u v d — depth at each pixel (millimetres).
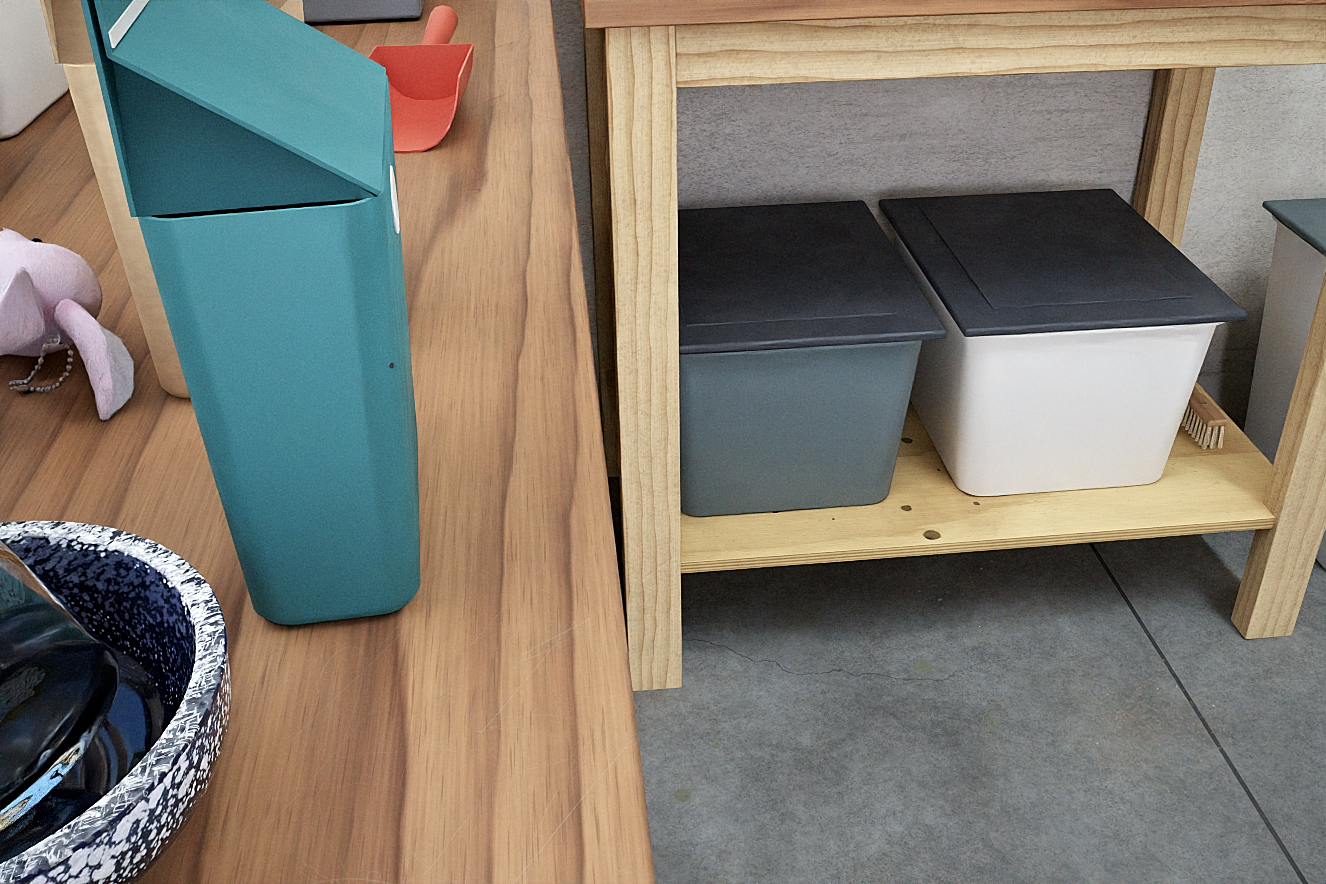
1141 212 2001
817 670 1738
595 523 483
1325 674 1710
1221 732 1624
